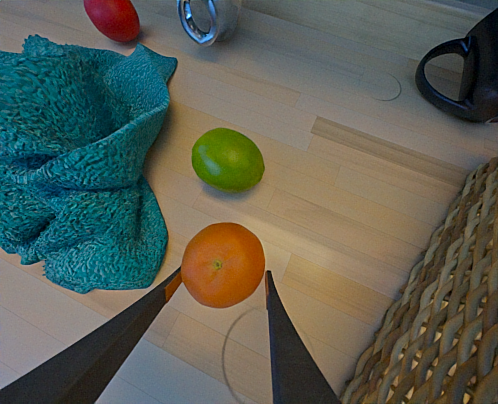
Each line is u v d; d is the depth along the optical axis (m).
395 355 0.105
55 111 0.107
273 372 0.062
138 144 0.131
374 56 0.234
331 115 0.201
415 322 0.108
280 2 0.241
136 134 0.125
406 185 0.175
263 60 0.227
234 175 0.124
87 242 0.120
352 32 0.238
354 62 0.230
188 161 0.178
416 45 0.224
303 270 0.148
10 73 0.093
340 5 0.221
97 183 0.112
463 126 0.201
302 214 0.163
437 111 0.207
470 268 0.152
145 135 0.137
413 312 0.116
